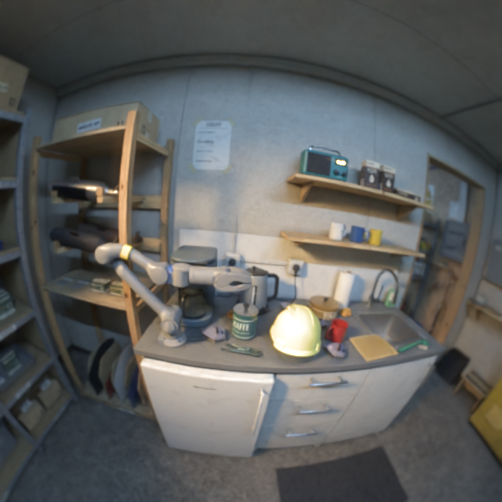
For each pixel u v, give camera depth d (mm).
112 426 879
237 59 859
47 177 1045
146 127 787
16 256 611
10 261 670
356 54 662
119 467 615
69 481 362
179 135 1020
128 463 664
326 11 424
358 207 1119
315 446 932
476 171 996
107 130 595
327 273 1209
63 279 897
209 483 669
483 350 1022
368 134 1001
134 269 1223
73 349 1435
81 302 1300
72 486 343
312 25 536
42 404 692
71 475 408
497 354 829
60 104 895
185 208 1128
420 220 1129
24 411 503
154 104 961
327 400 752
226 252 1178
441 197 1878
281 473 757
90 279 972
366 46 573
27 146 772
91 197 746
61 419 739
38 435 474
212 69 909
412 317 2279
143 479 595
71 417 797
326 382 717
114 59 737
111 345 1264
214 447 811
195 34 655
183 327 844
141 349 657
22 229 640
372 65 705
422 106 876
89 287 882
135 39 609
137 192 1100
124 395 1058
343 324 845
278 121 1001
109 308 1303
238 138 1029
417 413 1019
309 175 868
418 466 560
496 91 301
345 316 1053
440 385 1234
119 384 1017
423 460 587
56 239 765
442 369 1356
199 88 944
